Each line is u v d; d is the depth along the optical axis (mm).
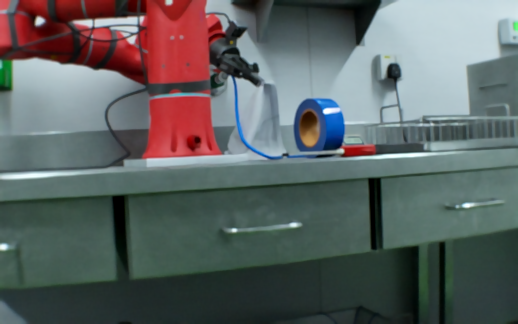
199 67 1049
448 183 1097
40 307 1401
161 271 900
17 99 1391
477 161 1091
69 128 1438
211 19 1357
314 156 1171
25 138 1379
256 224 957
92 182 840
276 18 1642
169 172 881
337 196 1010
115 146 1459
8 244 818
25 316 1386
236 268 962
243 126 1268
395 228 1052
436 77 1837
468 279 1876
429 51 1829
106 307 1462
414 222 1067
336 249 1008
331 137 1137
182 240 913
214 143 1073
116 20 1483
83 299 1441
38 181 811
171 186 882
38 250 834
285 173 947
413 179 1067
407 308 1786
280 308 1633
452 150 1139
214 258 931
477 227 1123
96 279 864
